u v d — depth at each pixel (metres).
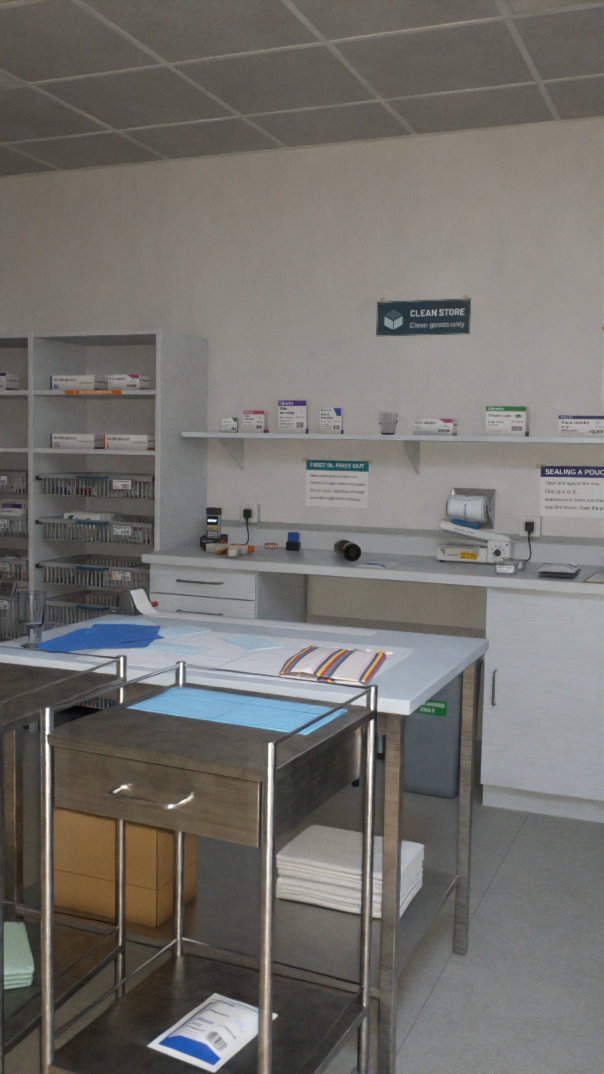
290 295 4.666
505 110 4.044
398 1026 2.428
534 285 4.253
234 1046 1.887
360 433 4.586
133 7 3.155
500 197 4.280
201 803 1.658
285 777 1.682
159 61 3.588
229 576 4.234
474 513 4.256
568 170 4.170
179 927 2.211
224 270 4.783
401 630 4.578
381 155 4.460
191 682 2.238
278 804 1.663
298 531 4.701
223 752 1.685
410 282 4.451
